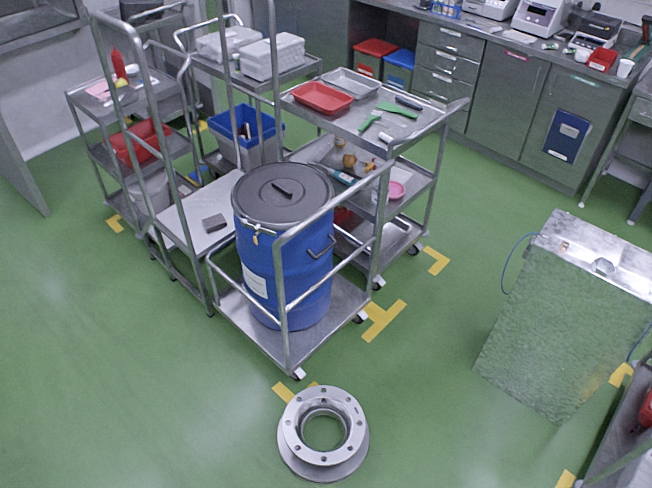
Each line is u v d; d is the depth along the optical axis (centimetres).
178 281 236.3
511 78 268.2
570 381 161.6
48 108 317.9
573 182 274.5
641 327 129.0
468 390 192.8
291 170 172.6
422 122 185.7
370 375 198.6
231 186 222.3
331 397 175.2
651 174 290.9
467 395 191.1
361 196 205.2
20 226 267.0
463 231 263.8
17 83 291.9
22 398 186.6
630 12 246.8
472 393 191.7
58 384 192.3
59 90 317.4
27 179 250.1
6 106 293.8
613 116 246.3
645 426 160.8
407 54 336.4
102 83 215.7
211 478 166.3
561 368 161.2
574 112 250.8
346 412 172.2
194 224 202.9
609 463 152.3
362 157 227.1
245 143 251.8
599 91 234.2
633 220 265.9
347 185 210.9
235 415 184.9
